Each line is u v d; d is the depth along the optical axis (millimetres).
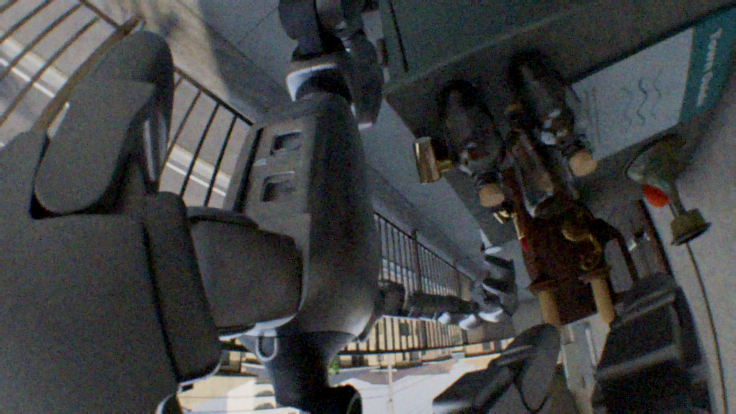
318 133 267
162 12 817
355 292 236
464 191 343
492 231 460
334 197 231
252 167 261
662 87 177
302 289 183
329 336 220
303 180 236
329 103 314
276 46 1057
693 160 279
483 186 163
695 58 140
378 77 588
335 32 403
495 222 428
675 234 234
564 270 314
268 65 1135
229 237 143
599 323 1250
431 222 2606
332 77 404
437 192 2148
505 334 6141
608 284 288
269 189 248
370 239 271
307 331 198
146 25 843
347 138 297
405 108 225
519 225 353
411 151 1717
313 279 187
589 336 1879
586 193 361
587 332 1956
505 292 432
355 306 242
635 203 534
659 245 451
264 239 164
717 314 244
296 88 416
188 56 1023
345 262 219
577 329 1849
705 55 133
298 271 183
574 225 209
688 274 344
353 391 221
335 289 206
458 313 540
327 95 336
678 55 144
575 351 2335
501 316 466
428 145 242
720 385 203
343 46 421
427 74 196
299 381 212
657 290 61
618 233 295
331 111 294
